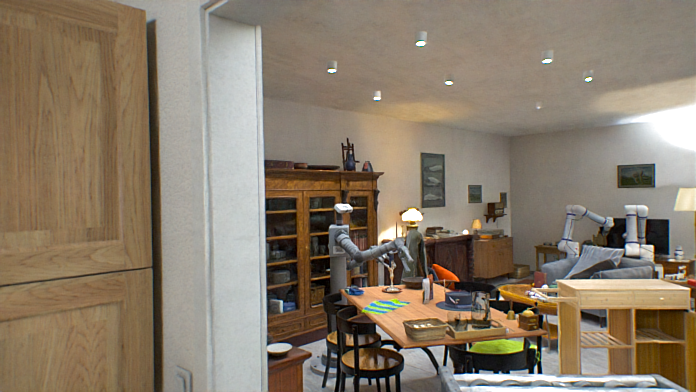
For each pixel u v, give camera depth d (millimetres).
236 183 1139
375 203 5656
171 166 1250
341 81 4451
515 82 4634
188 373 1180
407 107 5851
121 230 1219
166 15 1249
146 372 1260
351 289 3878
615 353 3662
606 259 5872
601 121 7400
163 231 1295
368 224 5622
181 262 1218
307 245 4931
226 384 1119
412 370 4162
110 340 1201
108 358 1196
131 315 1233
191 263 1177
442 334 2635
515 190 9090
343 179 5287
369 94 5051
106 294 1191
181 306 1222
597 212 8055
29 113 1081
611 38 3370
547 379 2109
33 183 1085
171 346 1269
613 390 1951
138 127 1247
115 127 1214
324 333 5102
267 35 3152
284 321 4703
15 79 1063
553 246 8288
